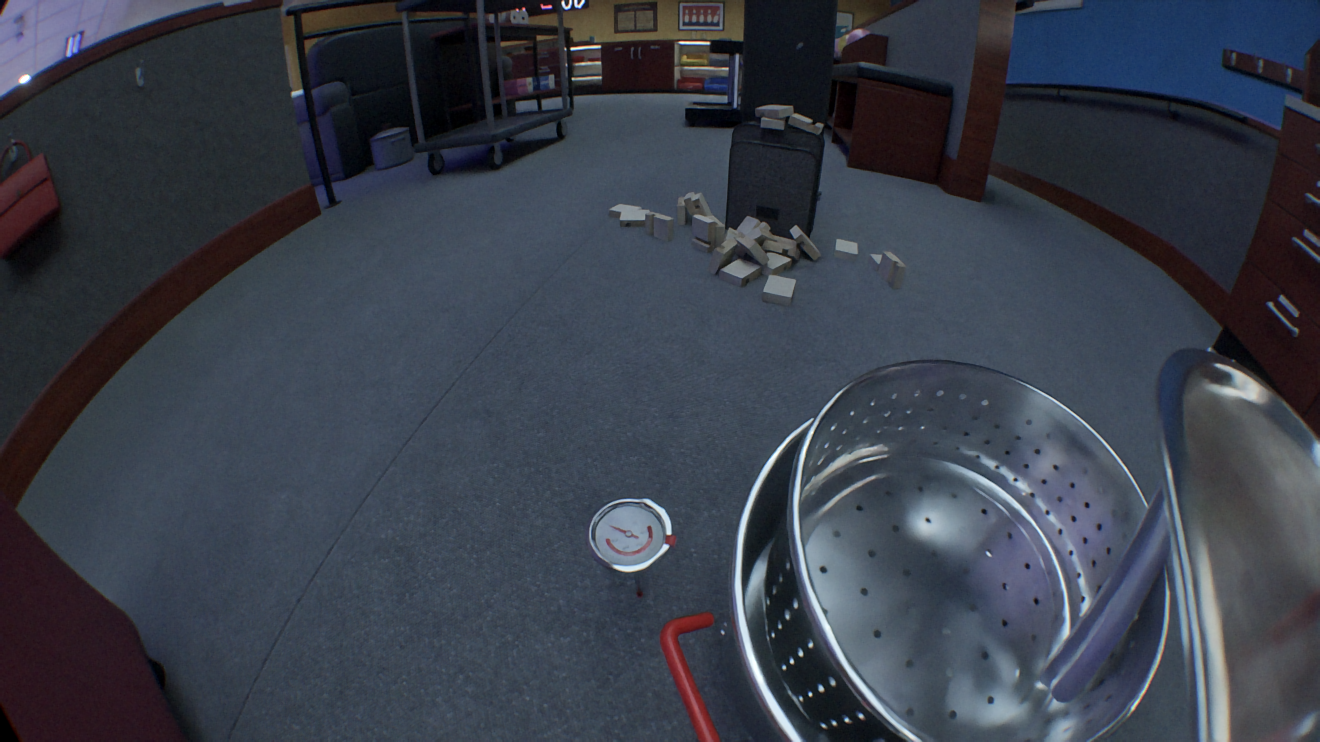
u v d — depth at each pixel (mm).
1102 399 491
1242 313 467
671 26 7148
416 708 223
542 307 676
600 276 757
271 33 765
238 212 923
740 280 720
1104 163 1531
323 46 1386
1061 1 1462
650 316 653
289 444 422
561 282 741
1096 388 513
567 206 1079
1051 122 2023
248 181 929
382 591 300
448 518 372
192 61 512
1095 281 882
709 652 285
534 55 3031
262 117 894
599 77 4797
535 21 7433
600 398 512
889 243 922
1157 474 355
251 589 260
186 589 223
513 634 289
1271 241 313
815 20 656
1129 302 799
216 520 307
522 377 541
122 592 165
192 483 337
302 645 235
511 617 301
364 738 189
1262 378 396
